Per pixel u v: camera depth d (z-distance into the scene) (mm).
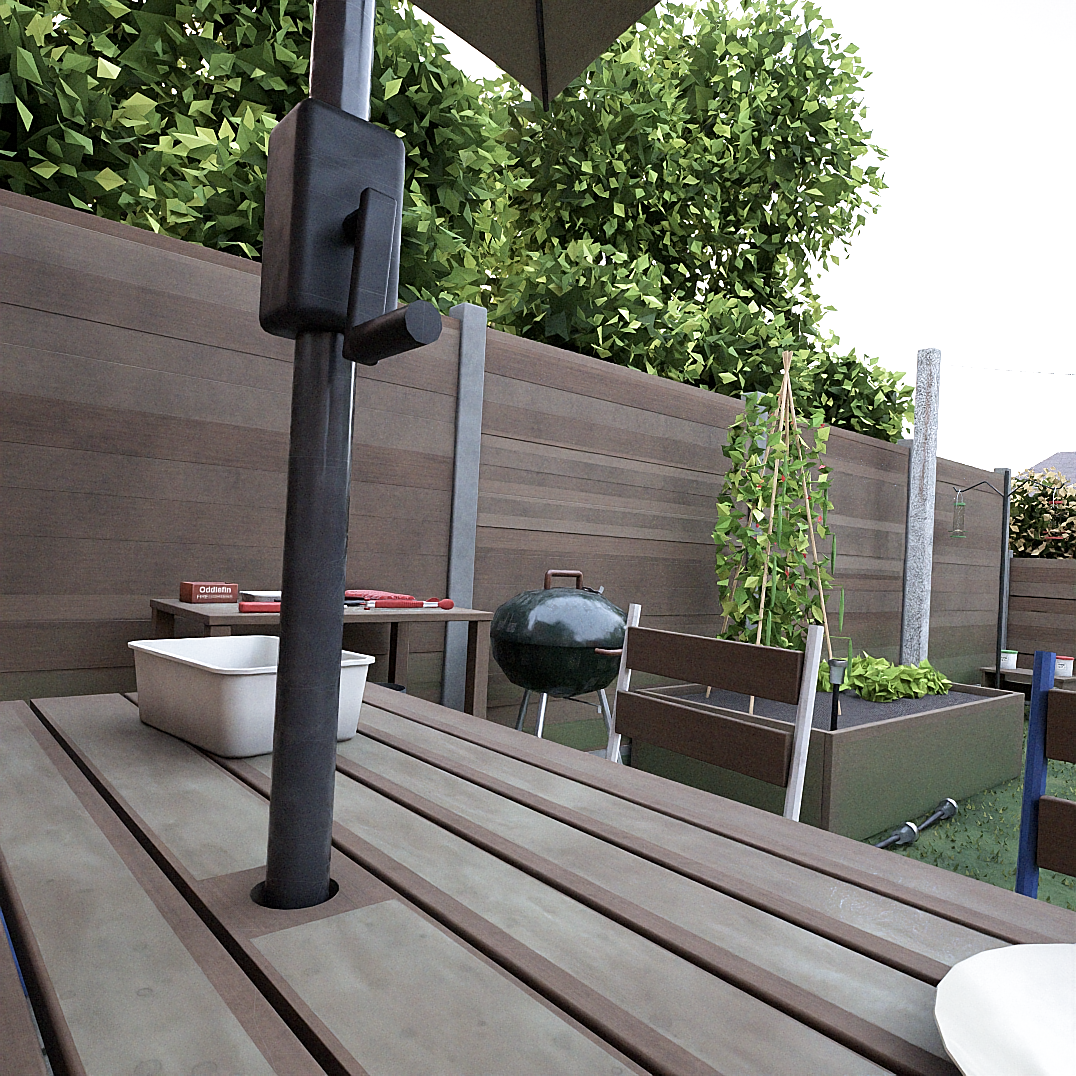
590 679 2359
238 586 2227
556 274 3705
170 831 561
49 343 1915
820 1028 365
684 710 1311
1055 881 2462
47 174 2244
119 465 2020
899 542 4877
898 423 5609
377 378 2496
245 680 745
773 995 387
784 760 1145
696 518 3565
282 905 459
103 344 1991
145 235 2049
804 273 6845
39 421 1903
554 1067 323
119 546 2026
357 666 840
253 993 365
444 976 388
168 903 450
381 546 2521
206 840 548
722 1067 329
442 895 479
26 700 1902
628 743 3308
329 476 465
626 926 460
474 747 848
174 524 2111
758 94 6256
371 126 465
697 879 529
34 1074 303
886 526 4764
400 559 2568
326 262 448
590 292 3793
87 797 624
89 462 1976
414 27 4183
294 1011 354
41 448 1908
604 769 786
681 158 6480
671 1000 377
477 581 2774
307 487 462
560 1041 341
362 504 2473
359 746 827
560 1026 352
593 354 3739
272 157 469
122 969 380
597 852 563
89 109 2460
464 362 2691
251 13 3677
